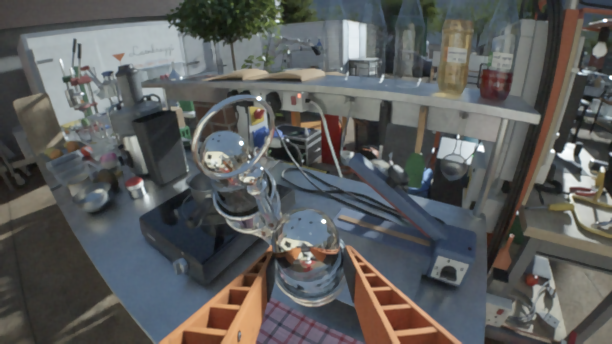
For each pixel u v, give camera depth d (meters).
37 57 2.159
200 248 0.493
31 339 0.998
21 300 1.207
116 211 0.713
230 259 0.522
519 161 0.600
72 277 1.439
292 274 0.130
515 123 0.623
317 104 0.741
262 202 0.157
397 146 3.349
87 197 0.743
